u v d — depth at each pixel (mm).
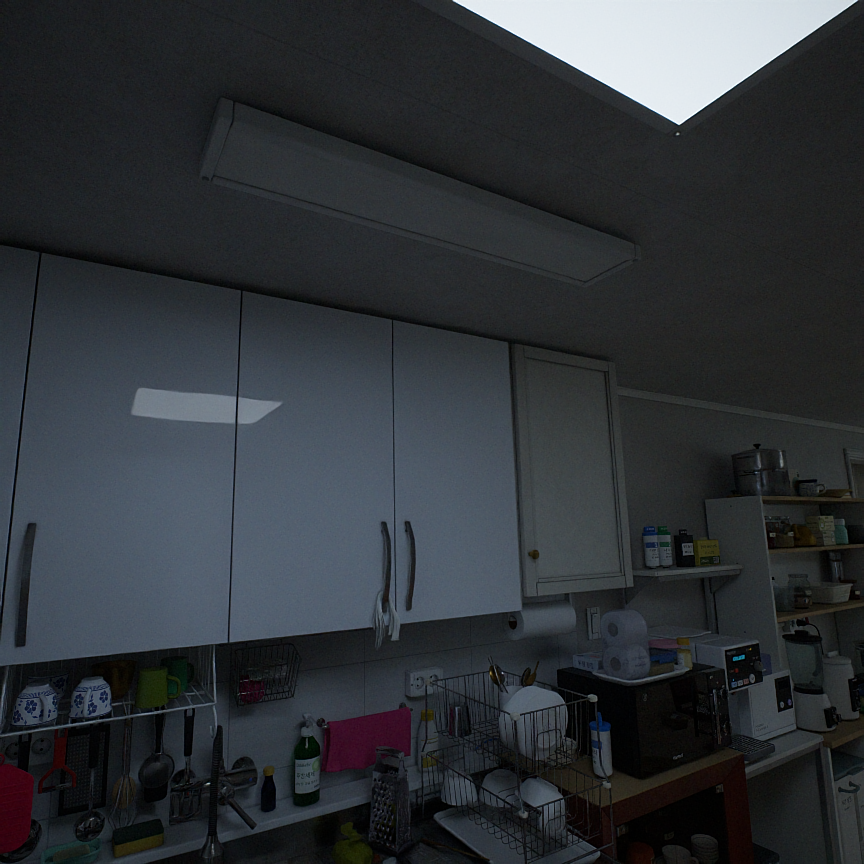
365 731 1646
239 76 794
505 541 1735
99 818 1186
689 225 1214
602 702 1751
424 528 1598
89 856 1246
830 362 2250
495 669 1627
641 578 2267
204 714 1496
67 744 1287
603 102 859
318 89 822
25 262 1205
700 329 1848
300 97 836
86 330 1244
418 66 786
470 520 1682
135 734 1409
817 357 2179
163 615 1229
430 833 1561
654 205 1136
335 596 1433
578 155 981
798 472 3006
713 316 1737
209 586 1286
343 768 1598
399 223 1098
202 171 922
